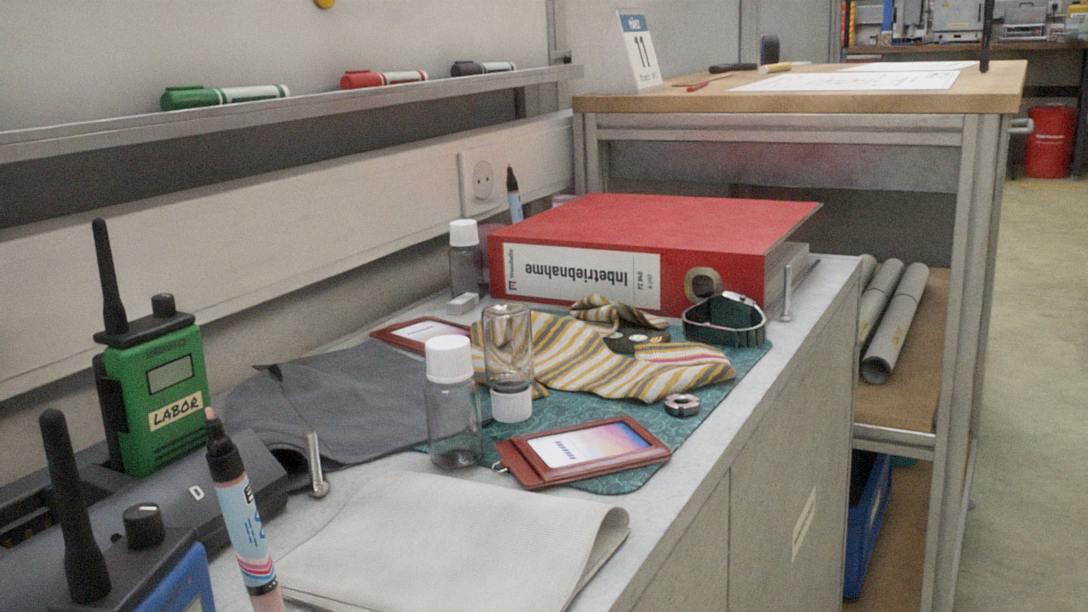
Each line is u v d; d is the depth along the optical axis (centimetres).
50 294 65.5
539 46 129.4
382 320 97.9
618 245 94.8
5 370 63.0
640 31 137.2
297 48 87.1
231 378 91.9
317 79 90.0
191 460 54.6
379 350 86.9
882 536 161.4
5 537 49.5
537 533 51.5
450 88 100.6
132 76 71.4
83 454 55.6
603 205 116.1
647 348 82.2
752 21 239.4
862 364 144.7
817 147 123.6
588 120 134.0
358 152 106.0
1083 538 192.4
